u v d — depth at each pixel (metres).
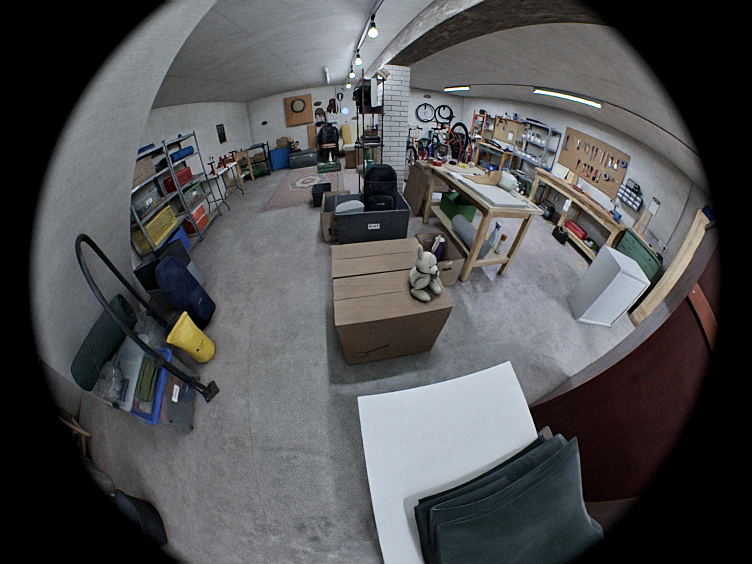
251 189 3.756
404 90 1.908
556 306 1.534
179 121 1.597
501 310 1.539
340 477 0.740
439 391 0.353
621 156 1.113
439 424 0.305
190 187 2.078
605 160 1.454
